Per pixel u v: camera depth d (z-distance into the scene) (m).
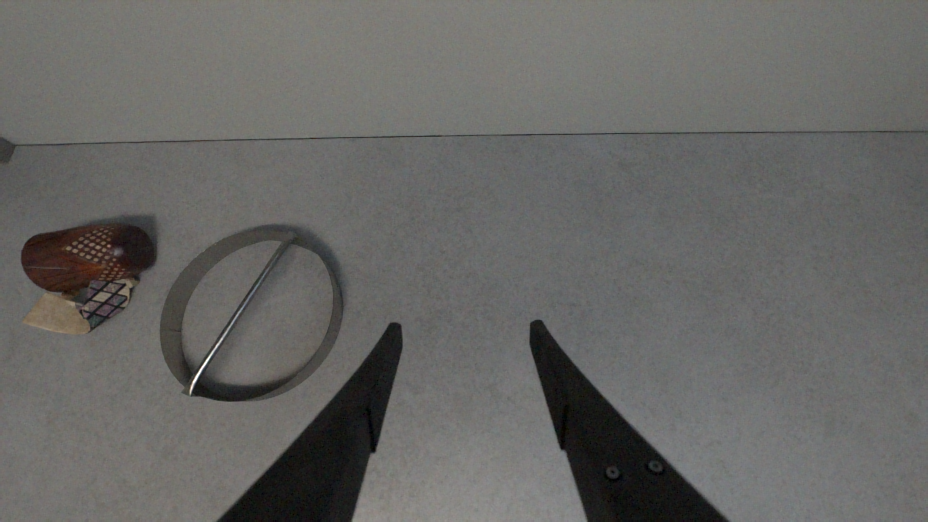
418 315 0.528
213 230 0.577
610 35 0.455
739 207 0.577
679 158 0.608
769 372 0.495
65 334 0.526
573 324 0.520
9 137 0.618
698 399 0.485
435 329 0.521
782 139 0.617
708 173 0.597
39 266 0.476
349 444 0.084
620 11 0.426
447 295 0.537
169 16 0.426
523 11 0.426
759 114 0.583
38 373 0.508
